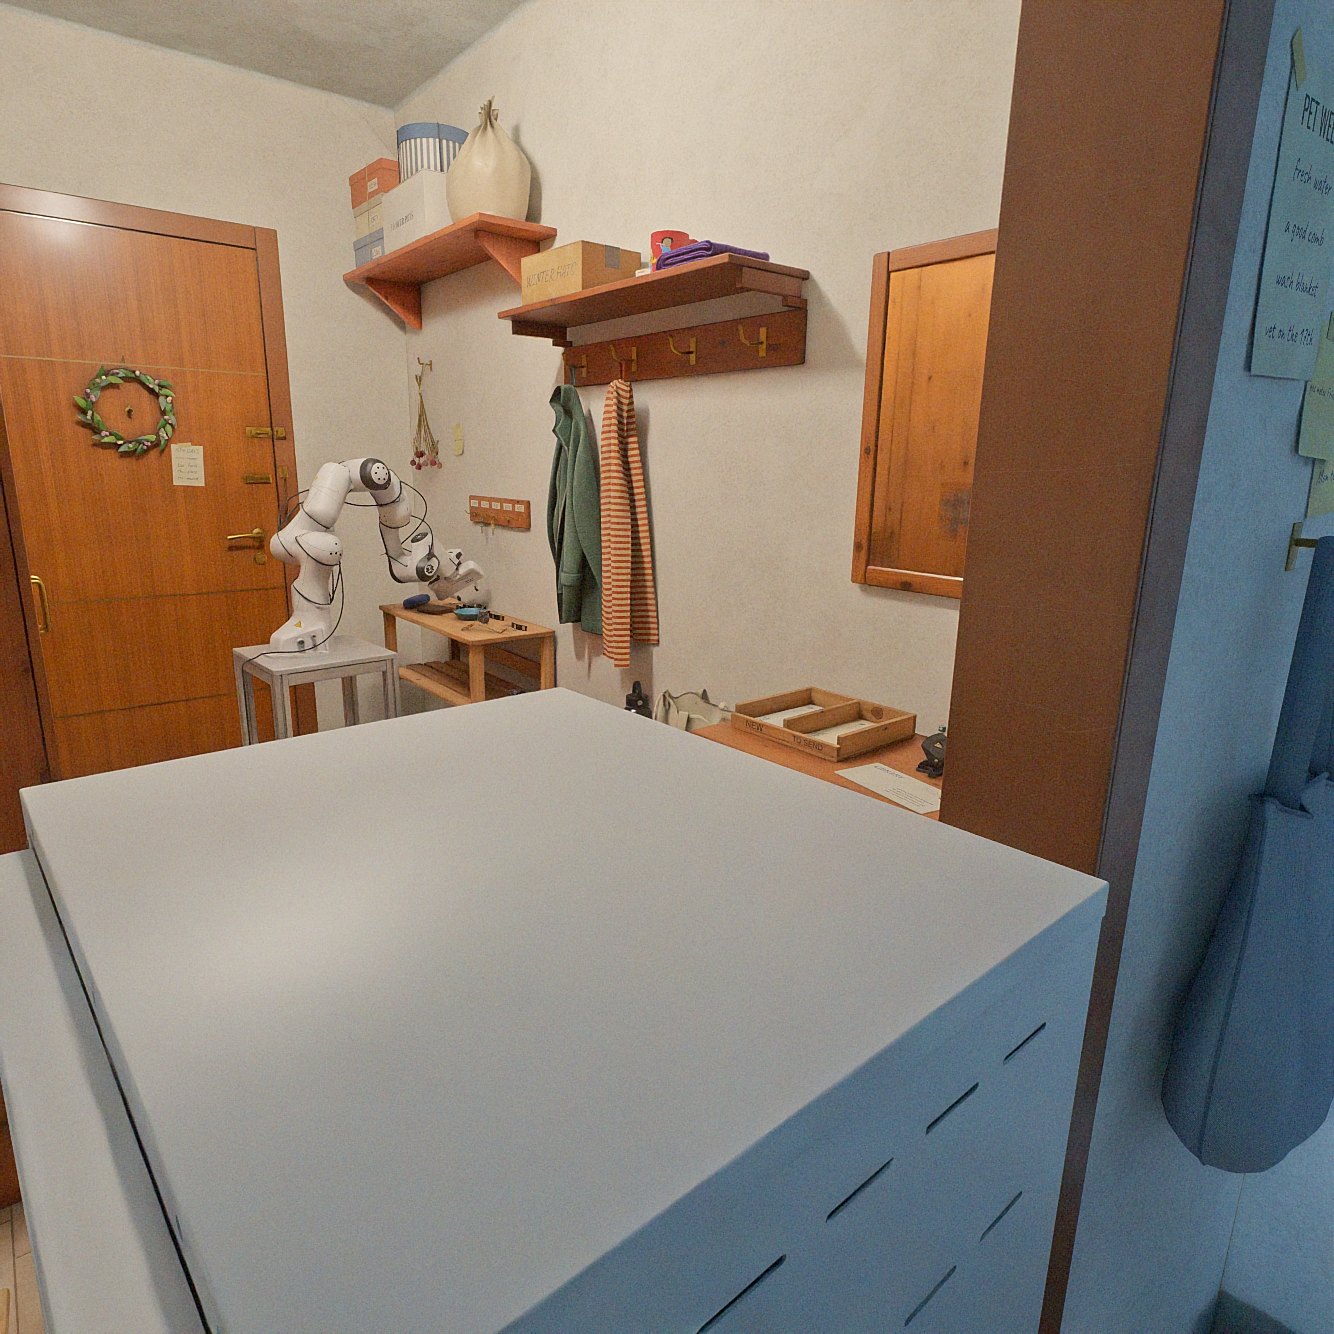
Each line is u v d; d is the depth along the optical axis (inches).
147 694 130.12
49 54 109.46
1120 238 21.87
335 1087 10.46
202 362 126.04
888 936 14.05
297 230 130.92
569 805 19.13
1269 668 31.66
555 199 104.44
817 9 71.14
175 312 122.75
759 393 82.13
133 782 19.99
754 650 87.47
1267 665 31.45
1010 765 26.30
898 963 13.29
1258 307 24.32
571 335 105.65
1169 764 27.33
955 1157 13.73
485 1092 10.42
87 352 117.38
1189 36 20.12
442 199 109.92
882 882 15.87
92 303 116.67
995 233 60.78
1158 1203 36.55
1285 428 27.85
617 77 92.28
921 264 65.75
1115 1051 29.48
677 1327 9.44
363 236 129.14
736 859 16.68
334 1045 11.20
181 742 134.38
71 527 120.14
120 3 105.14
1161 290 21.30
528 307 94.21
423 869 16.03
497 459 124.75
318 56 118.13
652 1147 9.64
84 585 122.43
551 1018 11.83
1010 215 24.02
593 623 107.78
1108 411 22.67
